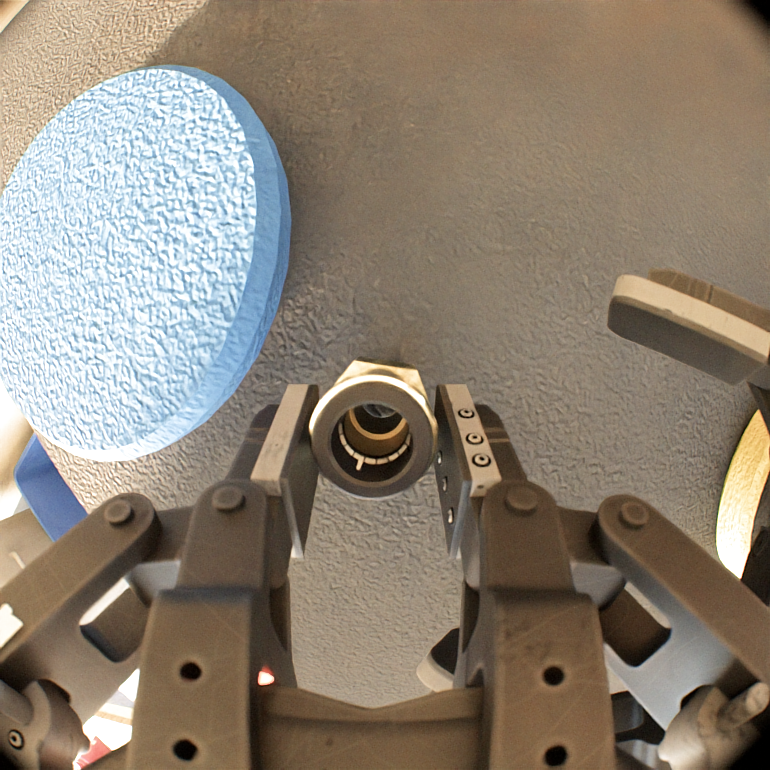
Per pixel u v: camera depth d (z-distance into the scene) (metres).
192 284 0.094
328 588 0.132
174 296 0.095
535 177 0.111
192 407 0.100
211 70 0.112
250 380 0.124
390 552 0.129
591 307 0.115
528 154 0.111
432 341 0.120
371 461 0.084
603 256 0.113
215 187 0.091
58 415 0.102
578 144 0.109
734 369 0.059
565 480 0.123
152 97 0.088
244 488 0.060
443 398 0.087
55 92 0.114
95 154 0.091
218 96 0.087
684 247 0.110
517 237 0.114
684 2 0.088
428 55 0.107
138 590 0.052
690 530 0.122
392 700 0.140
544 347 0.118
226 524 0.053
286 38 0.109
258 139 0.091
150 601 0.053
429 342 0.120
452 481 0.073
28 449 0.684
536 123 0.109
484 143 0.111
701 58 0.095
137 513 0.053
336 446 0.077
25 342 0.100
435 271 0.117
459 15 0.104
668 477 0.120
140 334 0.096
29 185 0.093
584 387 0.119
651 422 0.118
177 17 0.108
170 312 0.095
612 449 0.120
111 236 0.094
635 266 0.113
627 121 0.105
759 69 0.087
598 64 0.103
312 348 0.122
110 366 0.098
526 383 0.120
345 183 0.115
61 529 0.753
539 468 0.123
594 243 0.113
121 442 0.101
